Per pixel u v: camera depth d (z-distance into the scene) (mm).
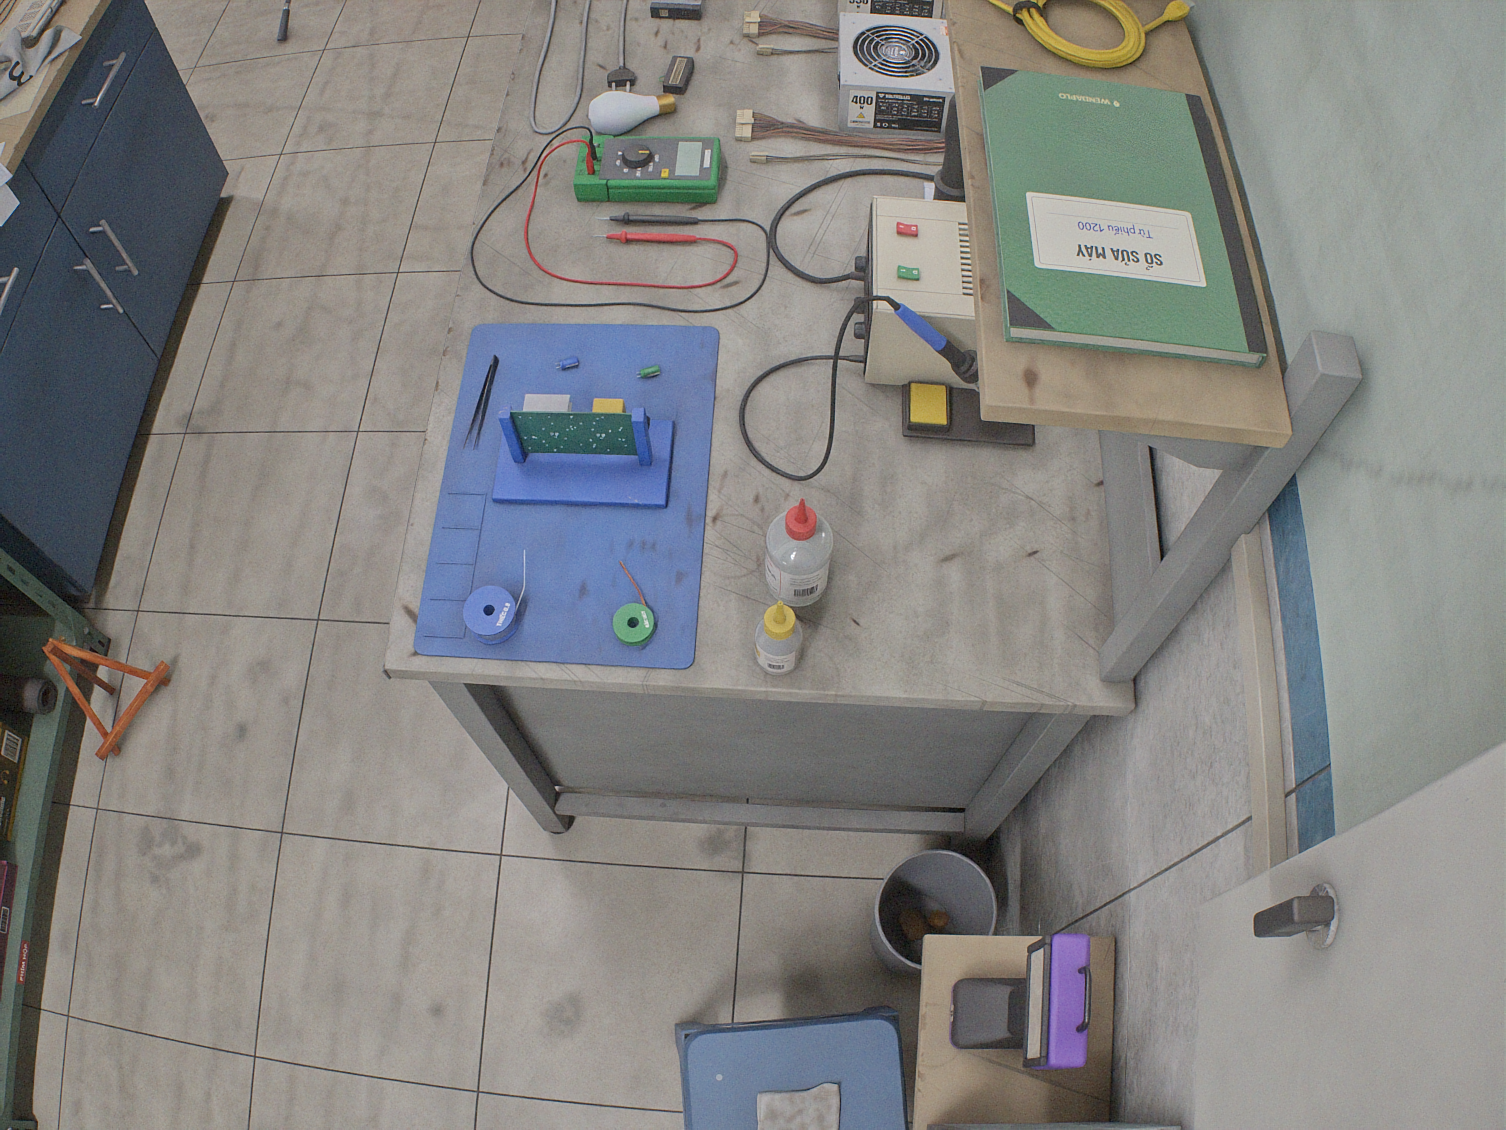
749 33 1478
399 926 1921
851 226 1347
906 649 1153
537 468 1231
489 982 1881
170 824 2001
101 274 2010
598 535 1210
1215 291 682
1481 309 486
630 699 1404
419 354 2334
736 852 1943
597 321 1312
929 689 1137
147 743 2059
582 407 1267
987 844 1921
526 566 1202
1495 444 482
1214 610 917
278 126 2632
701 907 1912
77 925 1936
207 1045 1852
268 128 2632
